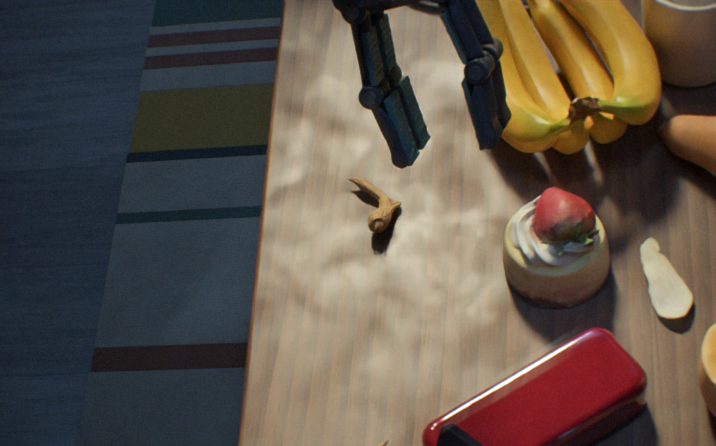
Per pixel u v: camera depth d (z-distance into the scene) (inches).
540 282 41.87
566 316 42.37
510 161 46.31
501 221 44.85
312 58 50.30
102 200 87.62
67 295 83.39
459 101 48.20
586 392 39.09
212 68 93.30
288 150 47.76
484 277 43.61
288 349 42.86
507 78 45.60
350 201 46.09
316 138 47.94
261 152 88.22
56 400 78.91
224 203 86.05
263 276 44.66
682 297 41.99
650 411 40.03
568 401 38.99
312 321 43.38
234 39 94.73
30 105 93.57
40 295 83.63
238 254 83.53
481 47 36.86
